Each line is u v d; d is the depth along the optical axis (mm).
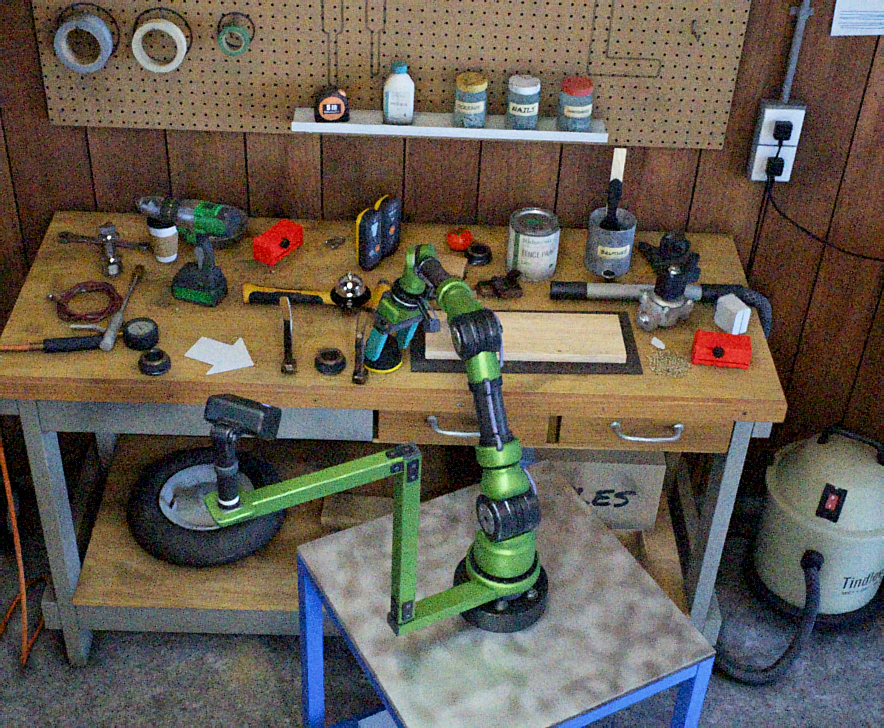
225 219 2594
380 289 2734
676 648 2308
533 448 3093
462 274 2827
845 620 3207
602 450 3098
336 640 3198
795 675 3172
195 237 2659
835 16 2722
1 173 2949
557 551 2481
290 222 2913
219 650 3159
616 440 2672
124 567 3040
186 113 2830
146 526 3047
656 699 3098
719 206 3005
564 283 2788
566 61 2758
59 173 2949
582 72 2773
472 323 2166
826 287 3142
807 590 3090
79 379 2529
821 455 3096
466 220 3026
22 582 2912
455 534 2505
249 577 3032
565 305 2791
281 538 3133
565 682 2239
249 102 2814
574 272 2892
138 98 2808
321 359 2567
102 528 3135
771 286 3139
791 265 3102
